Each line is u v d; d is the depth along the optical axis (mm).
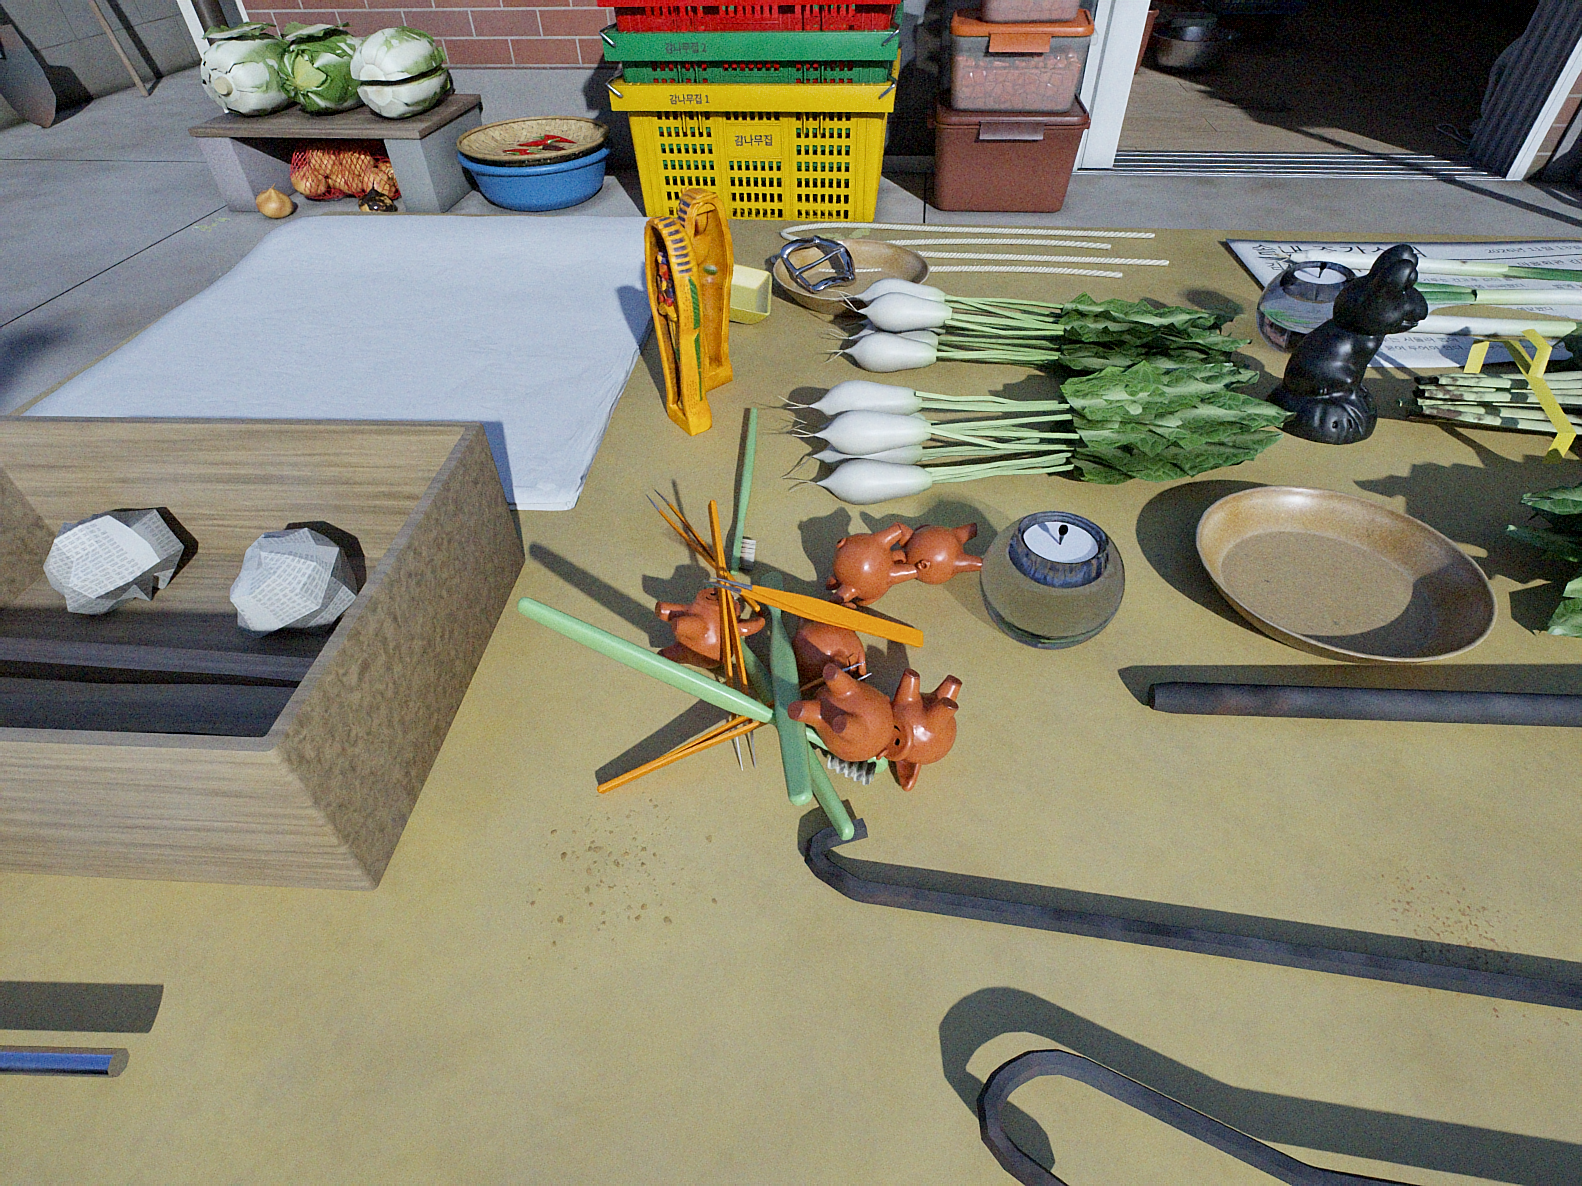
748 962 328
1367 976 313
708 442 608
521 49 2349
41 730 295
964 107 2031
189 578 497
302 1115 293
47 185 2549
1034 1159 278
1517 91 2242
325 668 314
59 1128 292
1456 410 567
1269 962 318
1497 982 307
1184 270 814
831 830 360
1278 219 2072
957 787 385
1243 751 396
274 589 424
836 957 329
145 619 472
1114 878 350
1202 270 813
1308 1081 293
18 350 1707
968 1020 310
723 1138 284
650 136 2010
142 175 2602
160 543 474
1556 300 729
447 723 412
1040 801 379
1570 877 345
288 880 349
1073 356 646
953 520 532
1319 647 413
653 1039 308
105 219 2300
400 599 364
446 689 410
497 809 383
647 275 562
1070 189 2279
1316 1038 303
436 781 395
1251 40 3647
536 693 434
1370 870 350
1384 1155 276
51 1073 291
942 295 677
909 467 539
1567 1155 275
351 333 740
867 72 1858
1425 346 686
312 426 445
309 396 659
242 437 452
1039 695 424
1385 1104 287
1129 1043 303
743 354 708
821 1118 288
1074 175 2367
